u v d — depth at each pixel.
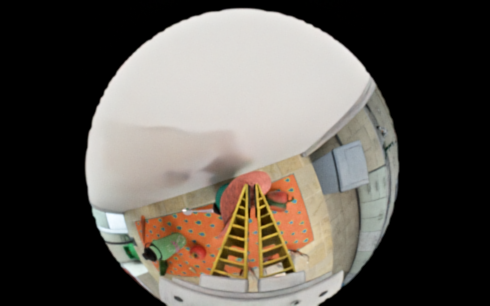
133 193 0.217
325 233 0.391
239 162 0.304
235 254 0.073
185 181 0.293
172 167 0.189
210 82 0.075
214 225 0.407
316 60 0.060
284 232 0.402
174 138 0.122
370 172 0.869
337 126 0.257
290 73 0.083
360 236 0.909
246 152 0.254
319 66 0.069
